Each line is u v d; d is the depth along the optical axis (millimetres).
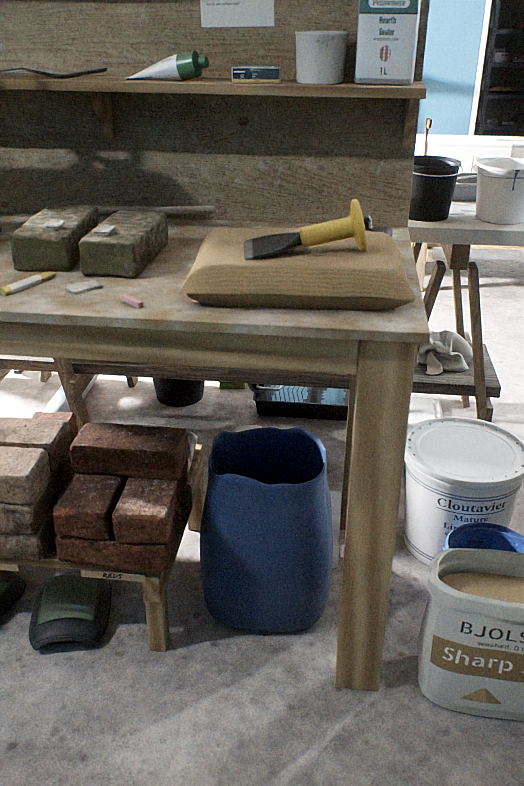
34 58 1603
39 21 1569
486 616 1372
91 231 1386
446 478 1715
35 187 1731
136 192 1710
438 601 1407
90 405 2603
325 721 1475
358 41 1438
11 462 1470
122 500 1477
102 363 2214
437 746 1429
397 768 1387
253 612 1630
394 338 1160
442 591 1382
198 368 2189
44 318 1211
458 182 2164
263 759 1401
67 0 1545
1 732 1448
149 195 1710
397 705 1510
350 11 1497
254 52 1550
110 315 1202
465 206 2017
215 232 1378
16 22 1575
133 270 1344
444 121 5330
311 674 1577
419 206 1860
